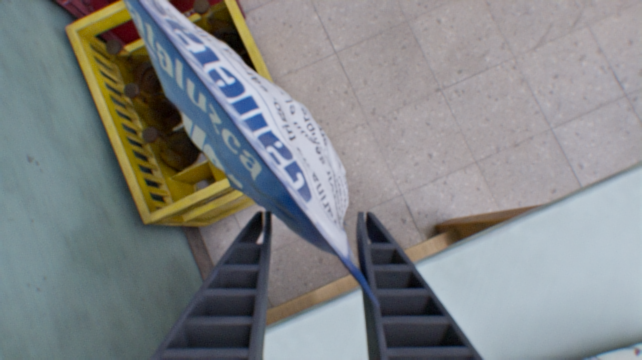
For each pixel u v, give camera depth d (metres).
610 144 1.118
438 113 1.151
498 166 1.128
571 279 0.362
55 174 0.646
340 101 1.169
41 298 0.513
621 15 1.152
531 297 0.362
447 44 1.169
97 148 0.808
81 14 0.922
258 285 0.116
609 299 0.359
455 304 0.365
